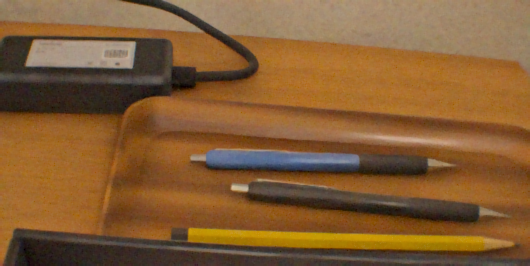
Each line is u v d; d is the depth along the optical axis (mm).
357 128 399
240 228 341
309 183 369
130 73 387
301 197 351
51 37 407
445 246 337
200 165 372
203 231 329
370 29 498
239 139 391
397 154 393
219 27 498
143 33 469
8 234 329
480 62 482
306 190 352
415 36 501
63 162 370
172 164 371
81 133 388
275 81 441
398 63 470
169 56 405
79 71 385
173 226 338
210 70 444
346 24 496
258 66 441
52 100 390
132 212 342
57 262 170
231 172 370
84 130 390
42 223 336
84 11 488
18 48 396
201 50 459
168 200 351
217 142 387
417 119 398
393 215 357
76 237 166
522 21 491
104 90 388
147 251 167
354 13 490
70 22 494
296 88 437
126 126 370
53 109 394
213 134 392
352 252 170
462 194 373
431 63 474
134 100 394
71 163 370
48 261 170
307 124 397
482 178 384
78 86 385
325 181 372
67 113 400
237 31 500
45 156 372
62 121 394
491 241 340
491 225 357
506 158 399
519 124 432
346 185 371
